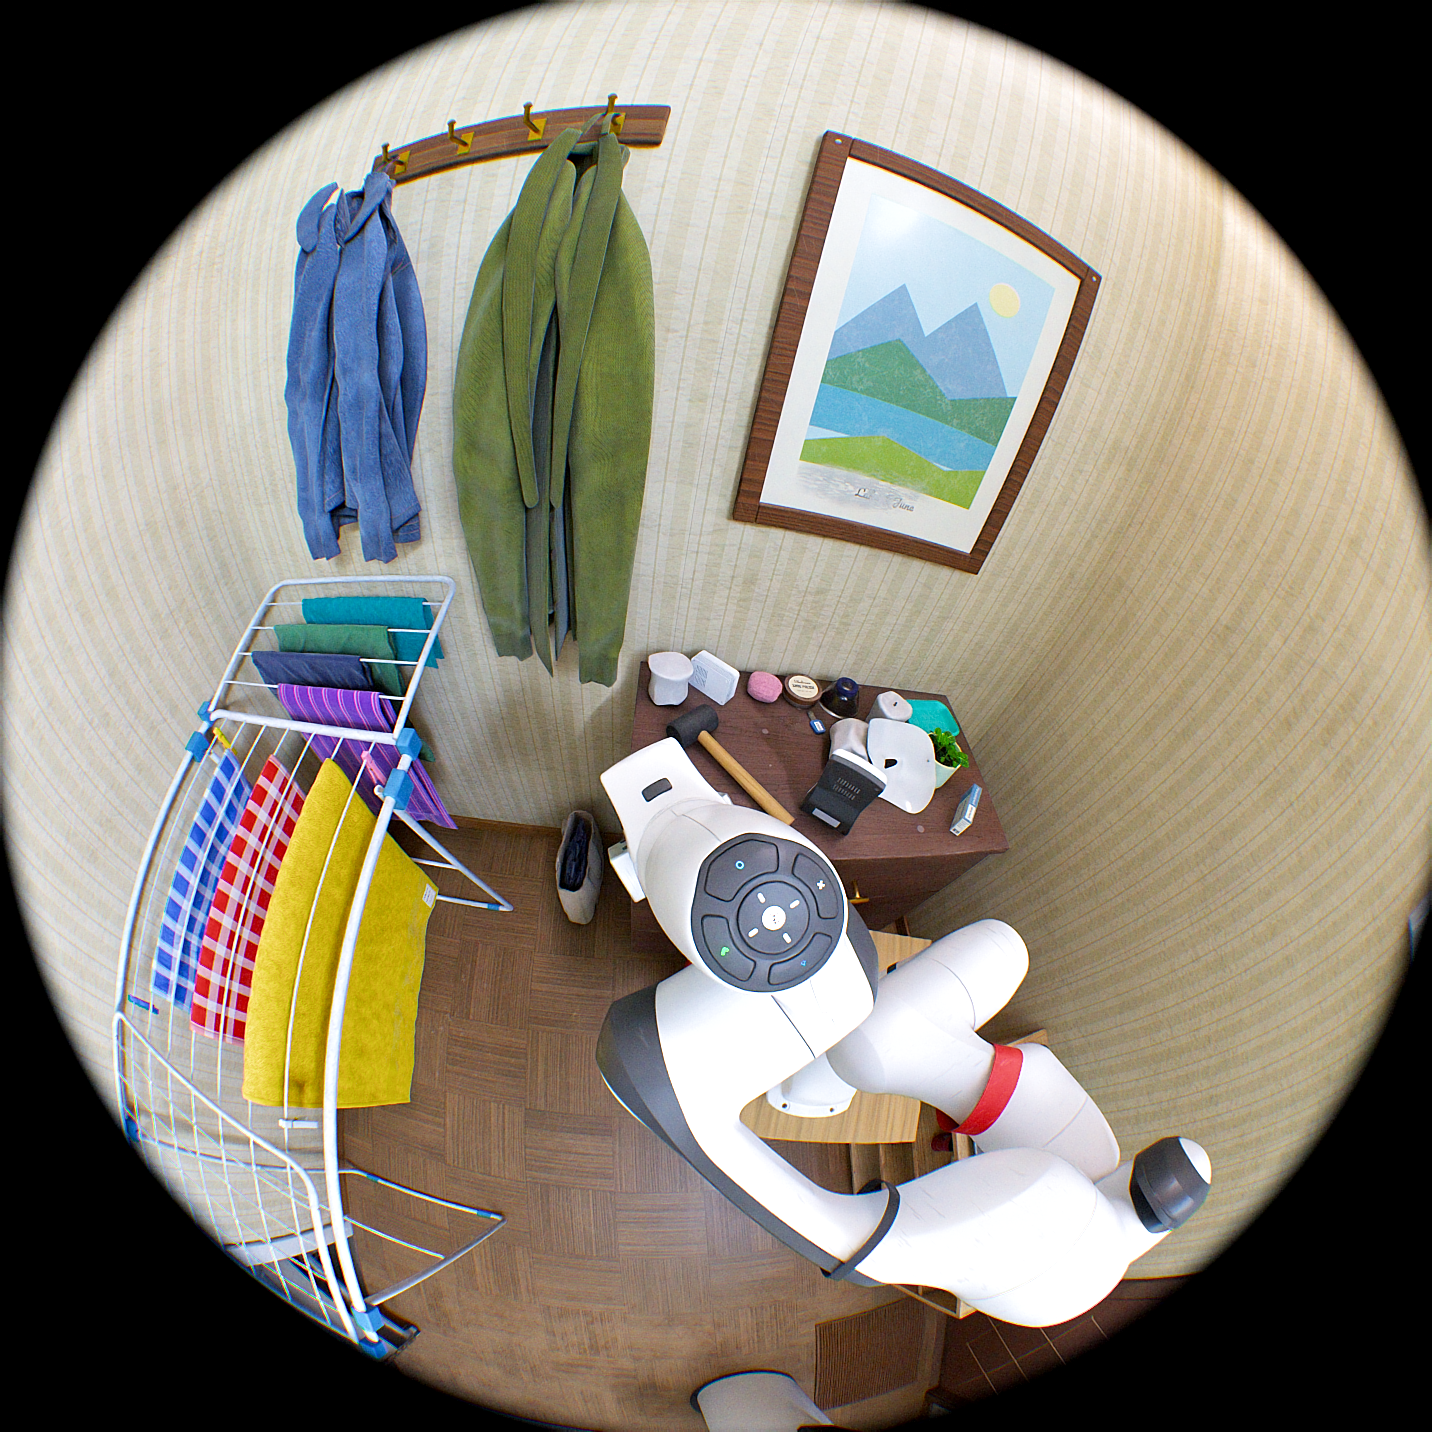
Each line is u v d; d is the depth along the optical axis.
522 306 0.283
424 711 0.941
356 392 0.311
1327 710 0.208
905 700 0.907
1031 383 0.453
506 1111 0.804
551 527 0.504
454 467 0.402
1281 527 0.261
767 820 0.207
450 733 1.006
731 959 0.168
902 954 0.720
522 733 1.019
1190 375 0.341
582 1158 0.763
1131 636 0.646
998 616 0.817
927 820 0.737
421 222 0.237
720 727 0.795
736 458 0.589
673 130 0.204
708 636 0.838
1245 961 0.282
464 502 0.447
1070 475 0.570
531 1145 0.754
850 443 0.561
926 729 0.887
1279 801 0.296
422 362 0.399
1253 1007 0.225
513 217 0.206
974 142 0.161
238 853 0.352
